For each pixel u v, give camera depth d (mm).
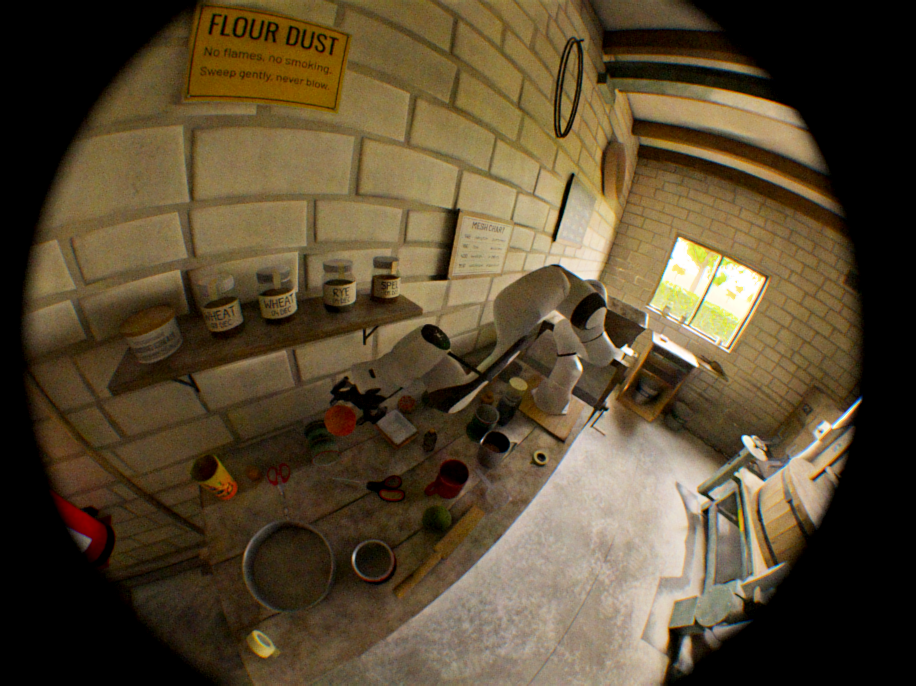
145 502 323
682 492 1270
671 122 1017
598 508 1241
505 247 910
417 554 418
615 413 2166
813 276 690
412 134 458
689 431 1957
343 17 203
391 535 449
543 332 1420
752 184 914
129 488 263
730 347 1568
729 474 918
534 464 686
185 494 432
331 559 339
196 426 420
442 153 538
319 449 537
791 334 967
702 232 1551
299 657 167
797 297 870
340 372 700
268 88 225
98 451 210
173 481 395
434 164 544
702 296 1748
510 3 309
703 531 916
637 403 2238
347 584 327
